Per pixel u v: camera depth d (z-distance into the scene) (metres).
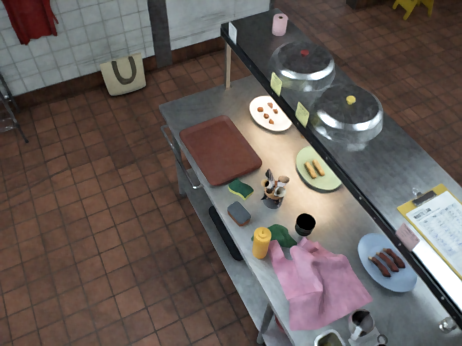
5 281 2.545
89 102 3.527
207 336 2.369
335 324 1.543
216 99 2.279
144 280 2.567
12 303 2.461
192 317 2.433
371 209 1.375
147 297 2.502
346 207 1.859
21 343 2.320
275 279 1.646
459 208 1.387
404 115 3.492
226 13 3.722
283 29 1.951
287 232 1.757
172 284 2.553
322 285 1.554
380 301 1.598
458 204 1.397
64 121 3.386
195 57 3.927
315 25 4.278
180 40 3.707
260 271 1.665
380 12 4.457
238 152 2.044
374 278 1.632
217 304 2.482
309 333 1.521
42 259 2.641
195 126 2.127
